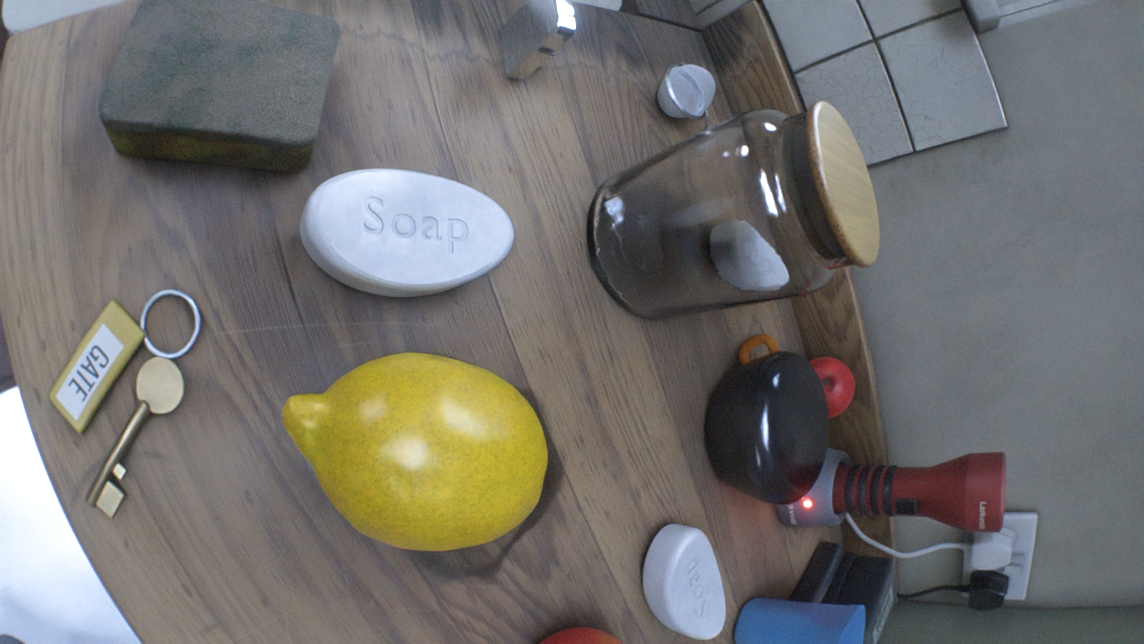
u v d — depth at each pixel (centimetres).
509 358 22.6
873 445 43.8
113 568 7.7
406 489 11.9
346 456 11.6
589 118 29.0
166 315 11.5
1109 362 26.6
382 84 19.1
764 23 37.6
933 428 40.5
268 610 12.0
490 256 19.3
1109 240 24.7
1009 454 35.2
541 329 24.2
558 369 24.6
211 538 11.3
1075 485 30.4
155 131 9.7
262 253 14.7
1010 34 25.3
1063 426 30.8
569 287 26.0
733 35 39.9
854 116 36.5
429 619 16.9
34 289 7.0
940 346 38.1
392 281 16.5
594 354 26.6
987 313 34.2
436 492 12.3
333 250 14.4
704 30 41.7
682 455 30.7
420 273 17.4
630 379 28.3
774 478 28.0
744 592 34.0
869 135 36.2
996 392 35.1
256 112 12.3
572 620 22.2
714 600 26.9
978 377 36.1
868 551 47.6
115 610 13.3
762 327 40.9
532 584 21.1
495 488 13.6
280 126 13.0
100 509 8.0
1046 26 22.9
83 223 8.9
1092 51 20.9
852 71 35.0
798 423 30.5
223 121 11.4
